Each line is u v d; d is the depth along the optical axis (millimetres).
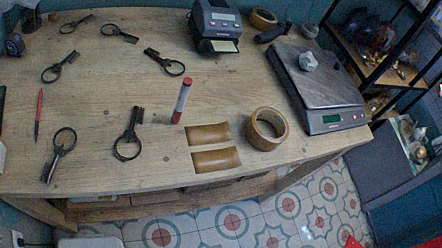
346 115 682
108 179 394
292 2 886
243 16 874
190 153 484
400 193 1210
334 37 956
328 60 795
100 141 430
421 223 997
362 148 1591
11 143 340
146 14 701
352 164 1682
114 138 444
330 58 811
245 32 807
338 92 697
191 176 456
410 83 1053
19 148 345
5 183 292
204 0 628
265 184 1176
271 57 734
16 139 351
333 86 706
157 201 920
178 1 756
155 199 922
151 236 1042
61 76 475
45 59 482
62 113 428
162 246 1030
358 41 1055
